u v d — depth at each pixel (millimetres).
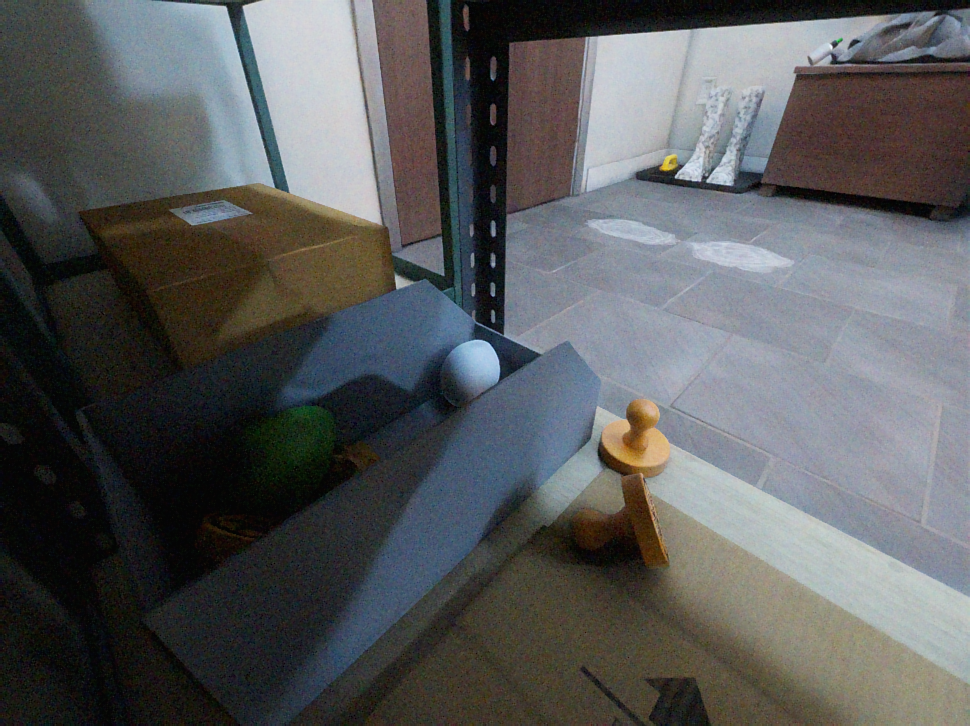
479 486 305
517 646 274
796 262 1157
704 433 615
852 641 274
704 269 1122
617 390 701
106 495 203
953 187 1398
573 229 1429
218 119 846
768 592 300
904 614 294
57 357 318
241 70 842
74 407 337
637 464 389
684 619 286
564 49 1456
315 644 237
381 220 1197
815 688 253
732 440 603
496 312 545
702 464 409
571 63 1507
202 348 426
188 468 317
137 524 230
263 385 335
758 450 587
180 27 756
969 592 423
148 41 735
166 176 822
